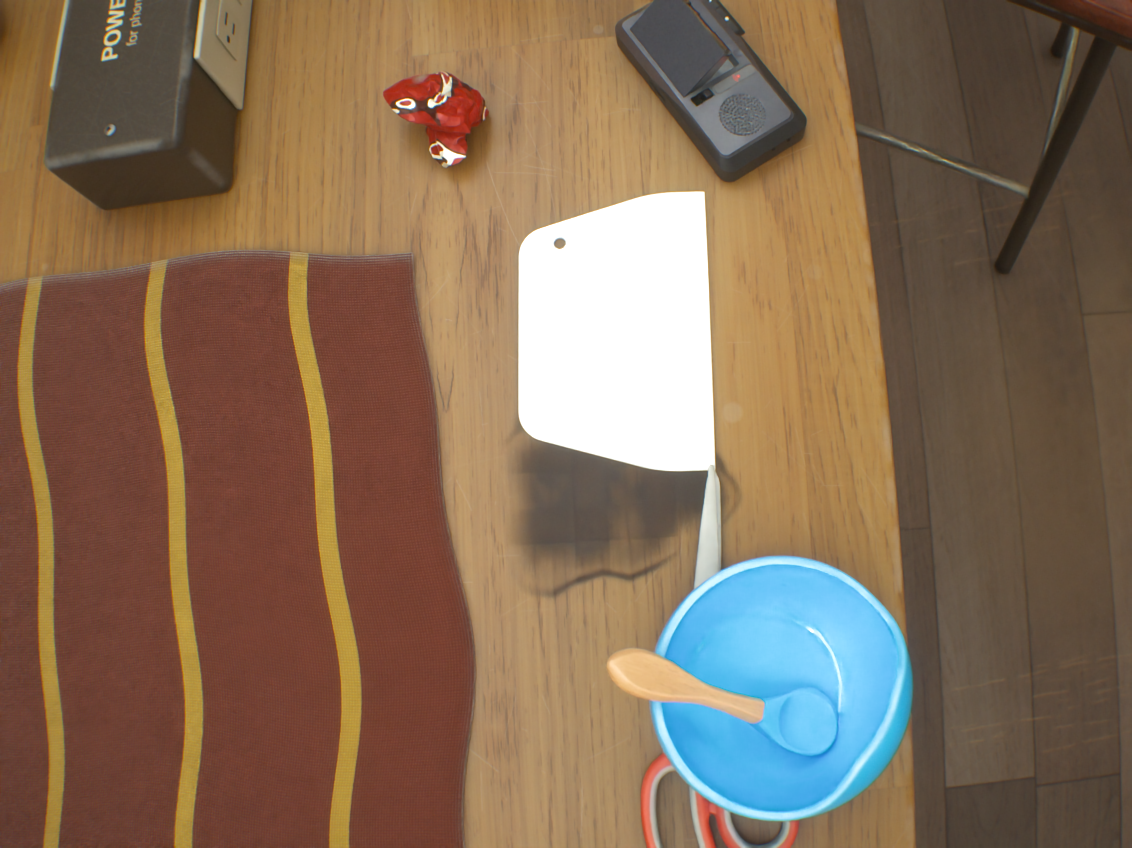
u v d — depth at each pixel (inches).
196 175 23.79
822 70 24.39
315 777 22.49
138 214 25.26
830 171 23.95
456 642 22.72
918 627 56.94
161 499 23.87
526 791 22.18
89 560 23.77
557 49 25.03
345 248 24.59
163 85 22.40
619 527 22.98
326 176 24.96
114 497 23.98
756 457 22.99
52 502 24.08
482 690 22.62
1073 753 54.91
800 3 24.75
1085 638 55.95
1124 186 60.12
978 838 54.62
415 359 23.85
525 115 24.79
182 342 24.45
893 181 61.34
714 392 23.30
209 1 23.11
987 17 62.70
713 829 21.72
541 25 25.18
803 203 23.87
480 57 25.16
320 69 25.49
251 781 22.59
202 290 24.60
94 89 22.58
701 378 23.27
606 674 22.47
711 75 23.36
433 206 24.58
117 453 24.15
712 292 23.69
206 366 24.31
